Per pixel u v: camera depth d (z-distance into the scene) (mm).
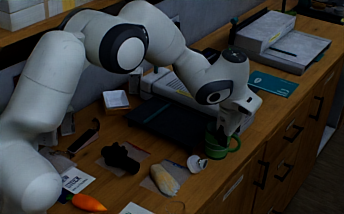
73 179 1412
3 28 1082
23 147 924
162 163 1502
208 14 2344
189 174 1462
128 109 1712
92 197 1301
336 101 3058
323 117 2485
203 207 1363
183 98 1693
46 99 877
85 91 1732
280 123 1772
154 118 1643
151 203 1344
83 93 1727
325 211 2617
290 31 2401
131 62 905
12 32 1067
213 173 1473
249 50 2168
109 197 1356
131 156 1524
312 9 2780
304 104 1984
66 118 1577
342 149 3130
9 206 894
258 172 1739
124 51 885
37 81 869
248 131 1683
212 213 1442
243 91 1295
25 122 882
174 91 1712
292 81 2029
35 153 918
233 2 2541
